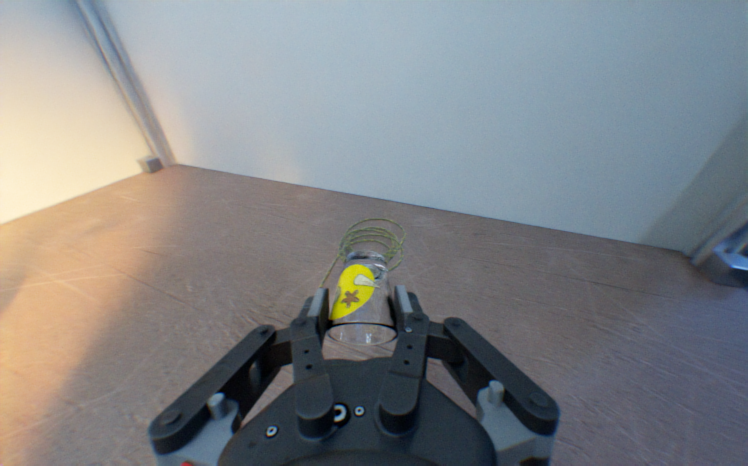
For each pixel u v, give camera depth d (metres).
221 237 0.482
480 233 0.496
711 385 0.276
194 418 0.085
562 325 0.334
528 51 0.373
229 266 0.419
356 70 0.464
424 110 0.464
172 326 0.330
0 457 0.225
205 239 0.476
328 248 0.457
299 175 0.645
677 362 0.296
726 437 0.239
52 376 0.280
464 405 0.259
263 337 0.123
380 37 0.424
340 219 0.533
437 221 0.529
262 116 0.584
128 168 0.693
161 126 0.709
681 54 0.327
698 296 0.374
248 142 0.639
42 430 0.241
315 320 0.143
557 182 0.459
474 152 0.477
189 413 0.085
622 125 0.385
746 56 0.311
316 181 0.638
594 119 0.392
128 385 0.273
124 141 0.673
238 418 0.094
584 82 0.372
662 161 0.394
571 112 0.397
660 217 0.437
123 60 0.608
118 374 0.282
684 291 0.381
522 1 0.347
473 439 0.076
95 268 0.414
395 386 0.085
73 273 0.405
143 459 0.224
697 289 0.385
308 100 0.526
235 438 0.078
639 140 0.389
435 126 0.473
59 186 0.579
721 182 0.385
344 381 0.098
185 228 0.504
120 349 0.305
